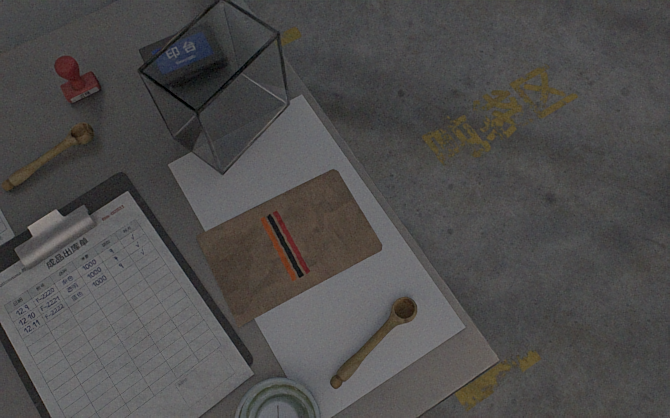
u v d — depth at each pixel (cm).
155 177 76.5
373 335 66.6
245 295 69.9
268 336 68.0
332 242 72.5
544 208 166.9
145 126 79.6
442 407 145.4
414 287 70.4
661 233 163.8
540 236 163.5
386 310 69.2
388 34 191.9
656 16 194.8
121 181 75.9
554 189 169.3
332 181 75.8
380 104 181.1
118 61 83.9
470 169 172.0
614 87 183.5
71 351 67.1
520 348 151.2
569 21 194.0
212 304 69.4
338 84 184.1
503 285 157.9
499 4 196.9
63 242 71.9
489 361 67.0
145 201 75.1
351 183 75.9
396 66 186.8
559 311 155.0
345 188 75.4
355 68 186.5
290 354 67.2
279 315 69.0
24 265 71.3
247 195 75.3
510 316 154.5
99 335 67.9
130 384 65.7
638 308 155.3
